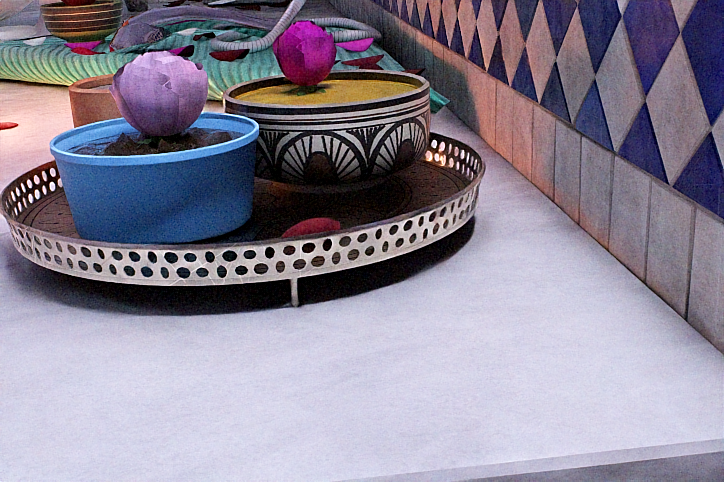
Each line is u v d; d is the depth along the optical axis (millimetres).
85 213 546
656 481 368
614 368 427
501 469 362
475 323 479
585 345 450
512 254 568
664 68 477
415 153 629
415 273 547
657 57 486
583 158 598
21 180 633
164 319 503
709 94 434
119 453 380
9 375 450
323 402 411
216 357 457
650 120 500
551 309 491
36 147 897
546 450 368
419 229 528
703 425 378
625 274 530
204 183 537
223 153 538
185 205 536
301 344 466
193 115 574
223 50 1211
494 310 493
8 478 367
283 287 537
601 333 461
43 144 907
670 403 396
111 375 445
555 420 388
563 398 404
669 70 472
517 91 736
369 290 527
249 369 444
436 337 466
